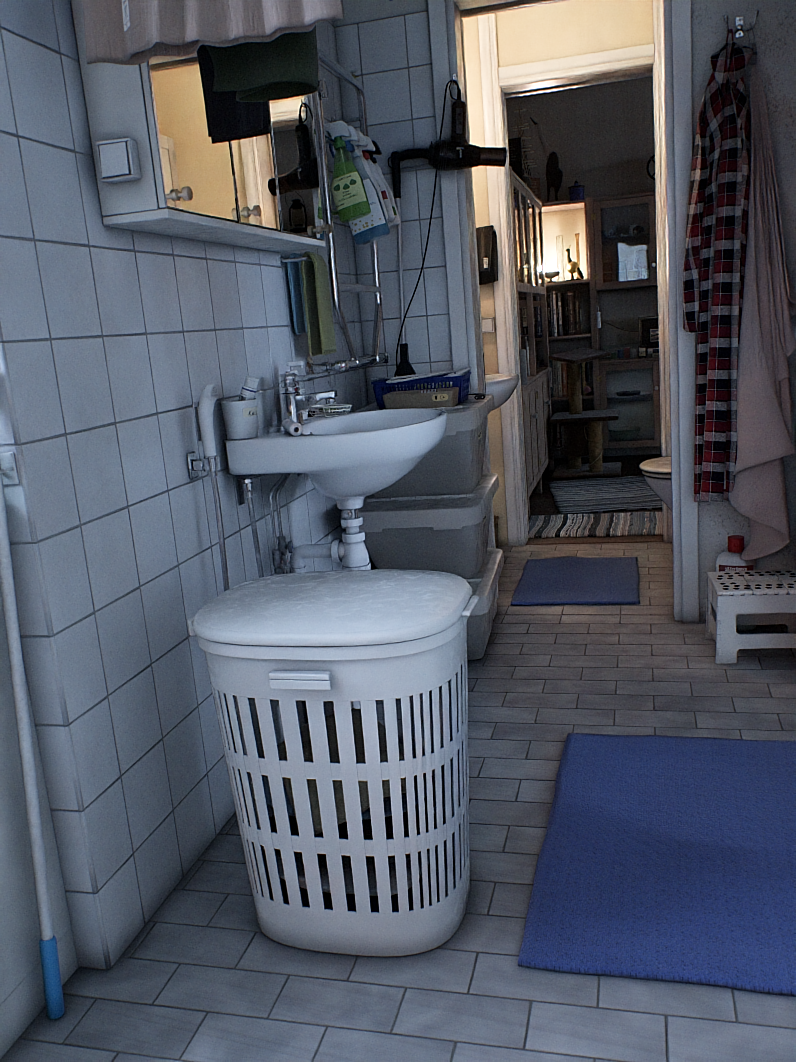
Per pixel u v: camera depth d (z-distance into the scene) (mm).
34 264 1455
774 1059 1299
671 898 1658
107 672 1622
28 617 1476
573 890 1698
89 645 1572
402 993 1491
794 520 2957
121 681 1665
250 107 1531
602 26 3753
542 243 5972
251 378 2051
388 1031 1412
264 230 2023
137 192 1612
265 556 2312
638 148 6211
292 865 1567
